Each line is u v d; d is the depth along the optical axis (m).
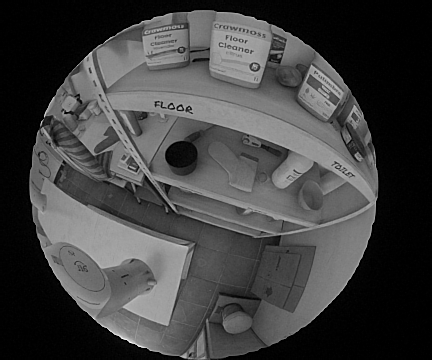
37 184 0.866
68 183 1.418
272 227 0.821
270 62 0.246
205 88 0.186
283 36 0.137
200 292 1.050
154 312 0.358
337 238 0.484
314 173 0.563
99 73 0.160
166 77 0.205
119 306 0.191
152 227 1.280
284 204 0.500
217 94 0.180
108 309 0.151
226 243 1.243
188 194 0.896
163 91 0.186
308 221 0.474
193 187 0.521
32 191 0.286
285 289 0.686
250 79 0.173
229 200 0.507
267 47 0.111
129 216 1.308
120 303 0.198
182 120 0.655
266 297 0.807
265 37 0.092
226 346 0.424
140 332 0.747
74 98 0.443
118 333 0.597
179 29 0.131
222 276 1.118
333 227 0.555
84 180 1.445
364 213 0.302
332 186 0.568
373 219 0.174
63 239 0.425
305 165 0.354
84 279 0.103
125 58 0.404
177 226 1.294
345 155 0.153
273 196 0.513
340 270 0.329
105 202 1.350
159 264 0.443
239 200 0.506
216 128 0.637
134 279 0.317
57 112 0.493
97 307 0.086
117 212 1.316
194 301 1.009
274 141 0.196
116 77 0.526
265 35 0.088
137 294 0.302
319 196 0.467
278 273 0.856
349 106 0.125
